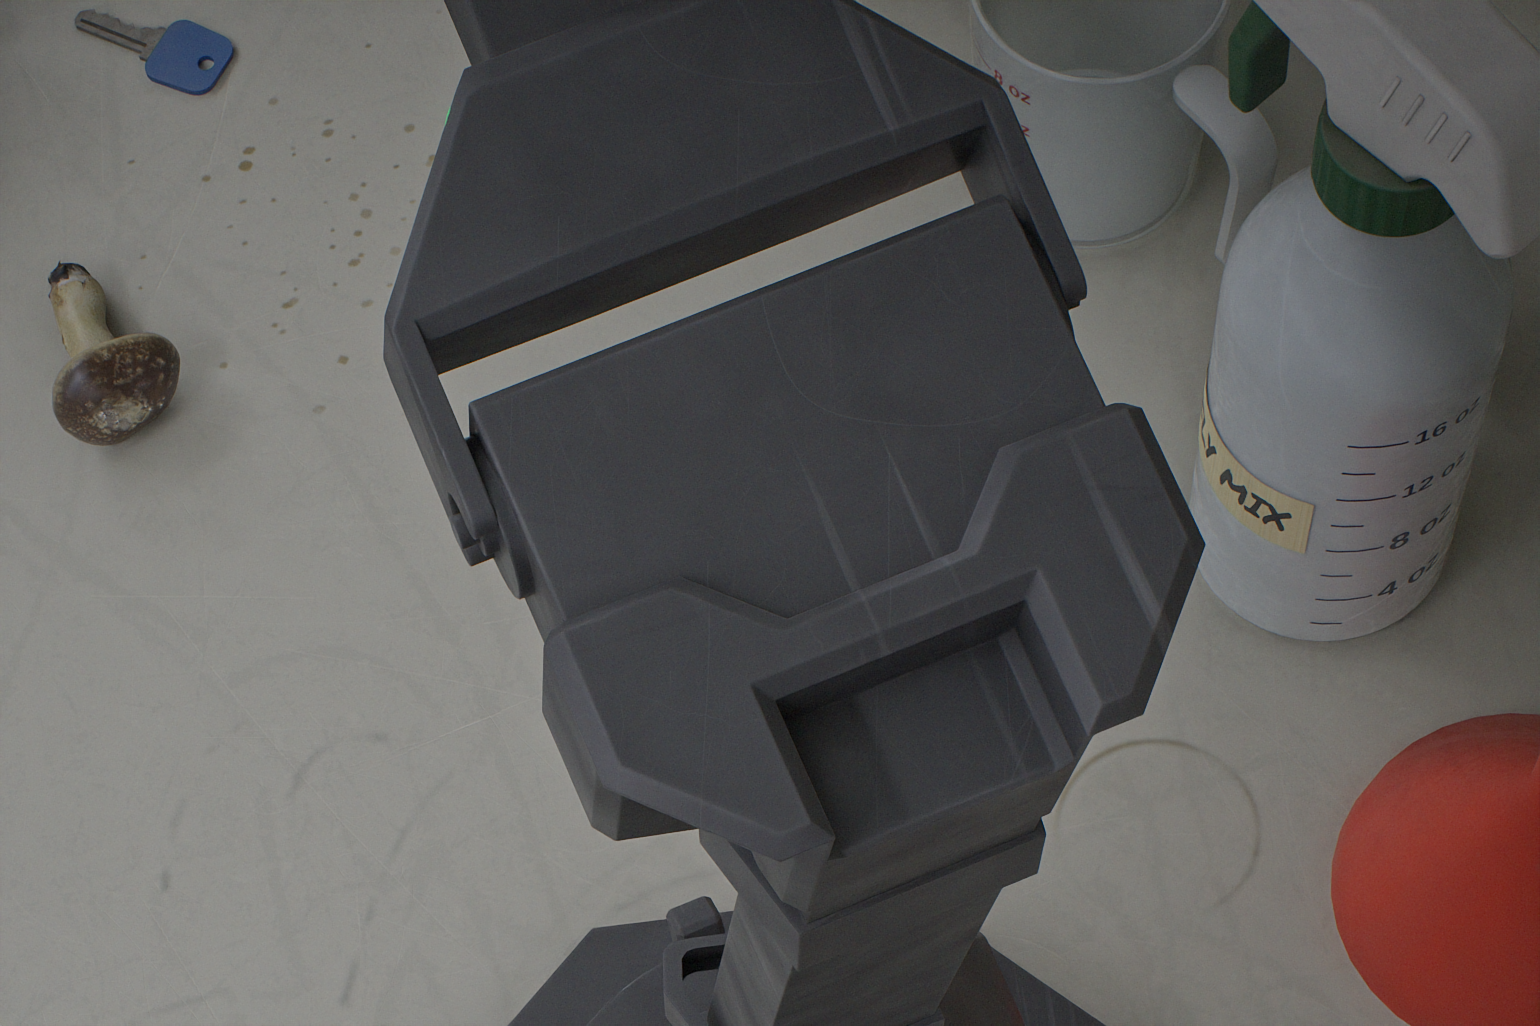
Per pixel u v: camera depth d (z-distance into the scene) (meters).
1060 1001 1.012
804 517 0.576
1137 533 0.572
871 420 0.579
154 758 1.076
